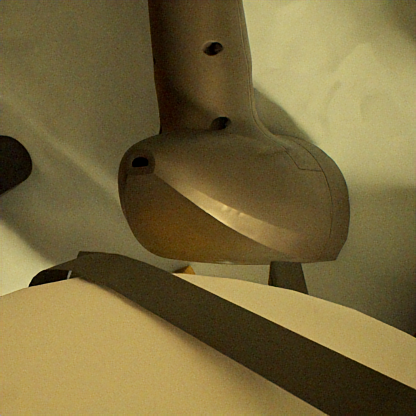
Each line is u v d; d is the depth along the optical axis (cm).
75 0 25.8
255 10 21.9
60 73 27.9
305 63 21.8
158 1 19.0
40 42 27.8
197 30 18.6
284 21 21.5
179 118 19.3
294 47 21.7
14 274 35.9
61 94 28.4
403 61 20.0
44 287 6.5
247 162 18.0
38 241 33.5
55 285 6.5
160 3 19.0
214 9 18.7
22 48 28.5
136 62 25.5
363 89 21.1
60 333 5.4
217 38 18.7
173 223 18.5
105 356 5.0
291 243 19.1
